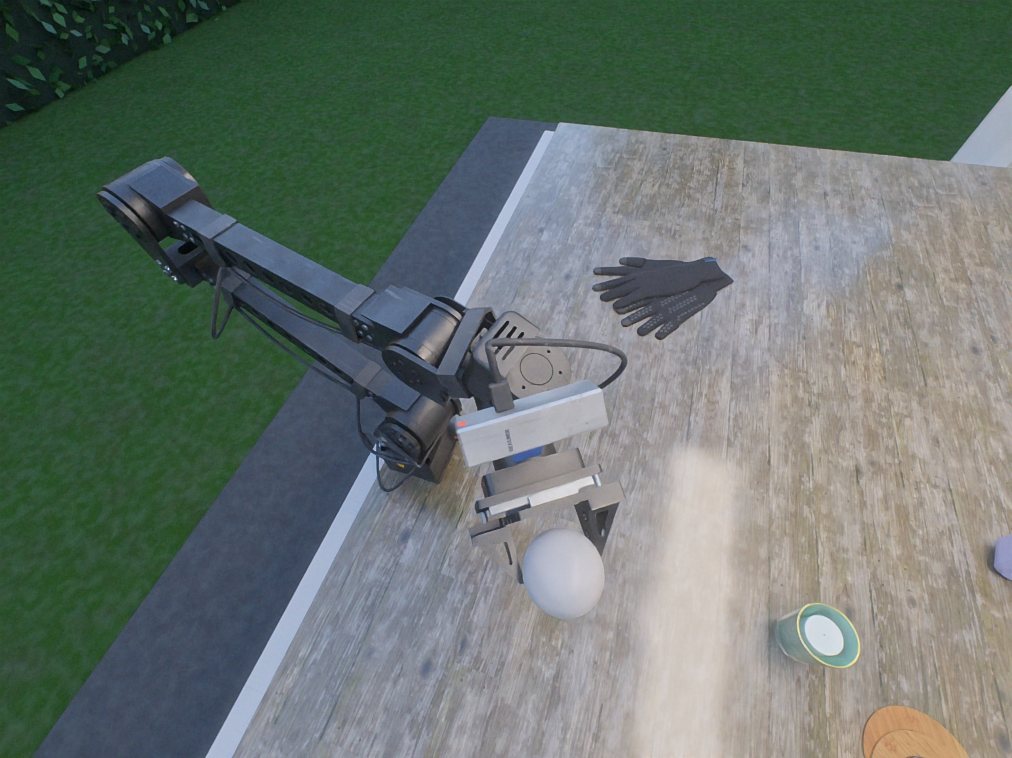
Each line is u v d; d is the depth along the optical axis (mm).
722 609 554
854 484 634
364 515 649
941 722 481
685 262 907
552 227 1006
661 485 649
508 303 878
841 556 581
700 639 537
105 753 1144
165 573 1394
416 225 2345
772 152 1129
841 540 592
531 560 323
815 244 925
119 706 1201
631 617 555
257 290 461
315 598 588
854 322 802
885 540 589
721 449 676
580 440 698
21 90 3381
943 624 532
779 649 527
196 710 1186
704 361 771
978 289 829
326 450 1611
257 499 1518
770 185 1050
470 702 515
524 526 627
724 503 629
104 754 1143
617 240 968
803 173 1070
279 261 429
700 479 651
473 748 491
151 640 1288
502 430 251
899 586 558
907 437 670
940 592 551
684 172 1101
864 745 472
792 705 497
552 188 1094
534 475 346
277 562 1394
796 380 739
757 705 498
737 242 942
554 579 303
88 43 3690
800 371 748
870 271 872
